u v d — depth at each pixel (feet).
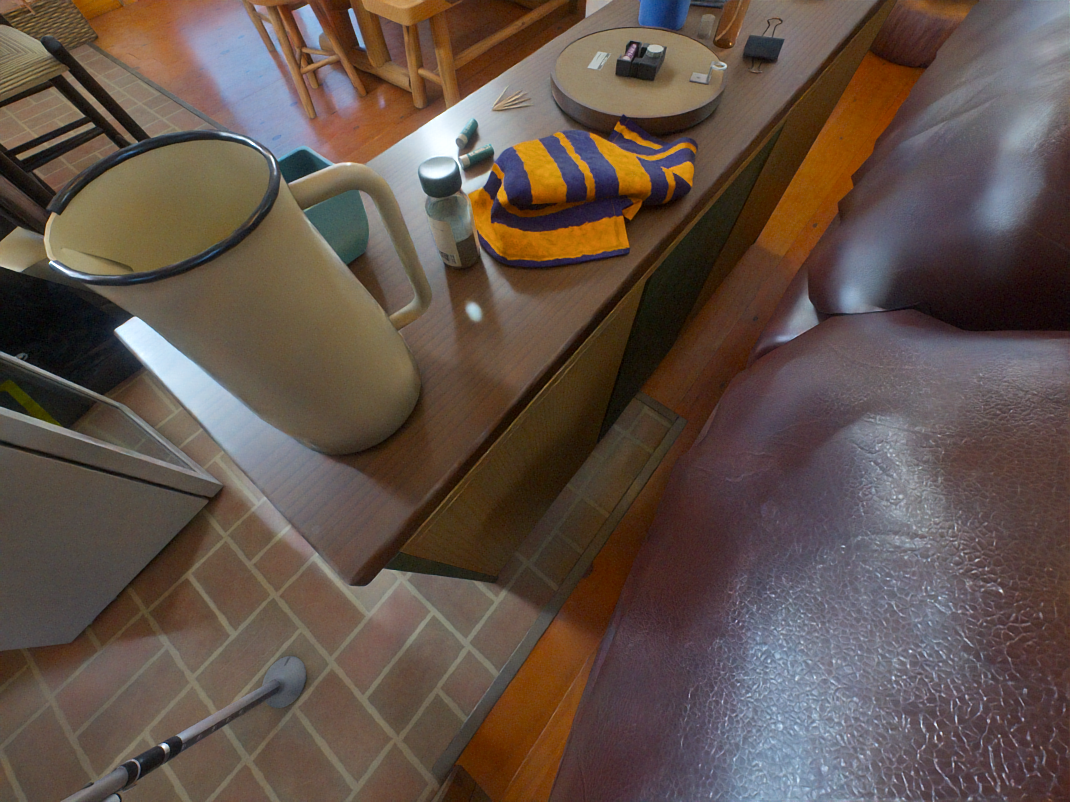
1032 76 0.545
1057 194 0.444
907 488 0.302
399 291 1.403
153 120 6.372
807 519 0.342
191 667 3.033
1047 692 0.204
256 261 0.618
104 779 1.802
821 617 0.287
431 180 1.133
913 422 0.327
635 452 3.710
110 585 3.133
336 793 2.689
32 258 0.601
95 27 7.894
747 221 3.140
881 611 0.266
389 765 2.748
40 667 3.056
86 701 2.953
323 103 6.475
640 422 3.843
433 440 1.149
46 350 3.882
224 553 3.397
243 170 0.745
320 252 0.755
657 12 2.095
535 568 3.285
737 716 0.285
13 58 3.030
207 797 2.696
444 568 1.634
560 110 1.876
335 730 2.841
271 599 3.229
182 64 7.153
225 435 1.172
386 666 3.006
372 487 1.092
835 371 0.434
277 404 0.852
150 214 0.737
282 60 7.132
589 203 1.468
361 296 0.891
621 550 3.332
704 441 0.536
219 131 0.686
